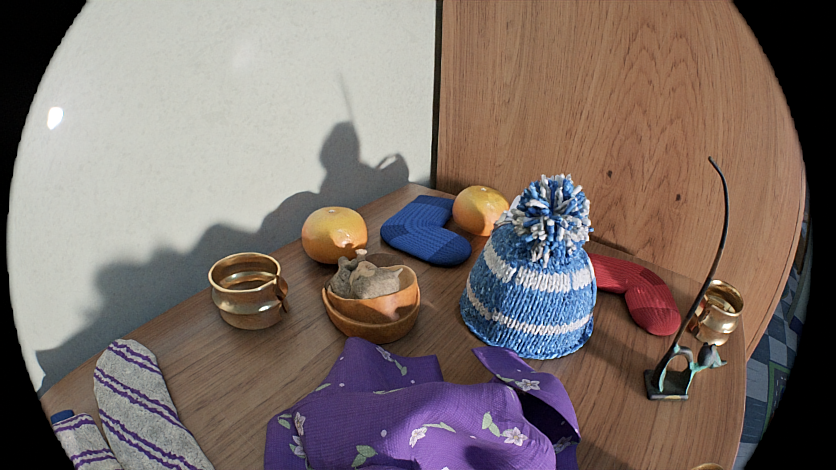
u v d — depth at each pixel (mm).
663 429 182
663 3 272
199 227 309
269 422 182
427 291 321
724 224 149
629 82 354
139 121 225
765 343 1178
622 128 385
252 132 324
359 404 156
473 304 273
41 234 165
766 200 275
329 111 393
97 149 200
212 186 308
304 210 414
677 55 296
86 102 174
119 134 213
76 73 151
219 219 325
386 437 135
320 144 400
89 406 170
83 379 190
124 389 188
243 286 308
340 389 187
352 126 430
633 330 271
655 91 337
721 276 356
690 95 308
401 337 269
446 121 538
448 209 435
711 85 282
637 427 189
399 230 388
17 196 123
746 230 312
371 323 251
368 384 195
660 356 241
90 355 226
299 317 287
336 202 452
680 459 156
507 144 494
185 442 167
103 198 218
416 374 239
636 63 337
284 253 368
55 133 155
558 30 379
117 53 181
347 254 332
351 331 260
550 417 194
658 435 179
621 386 222
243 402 211
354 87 409
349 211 346
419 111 526
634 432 186
